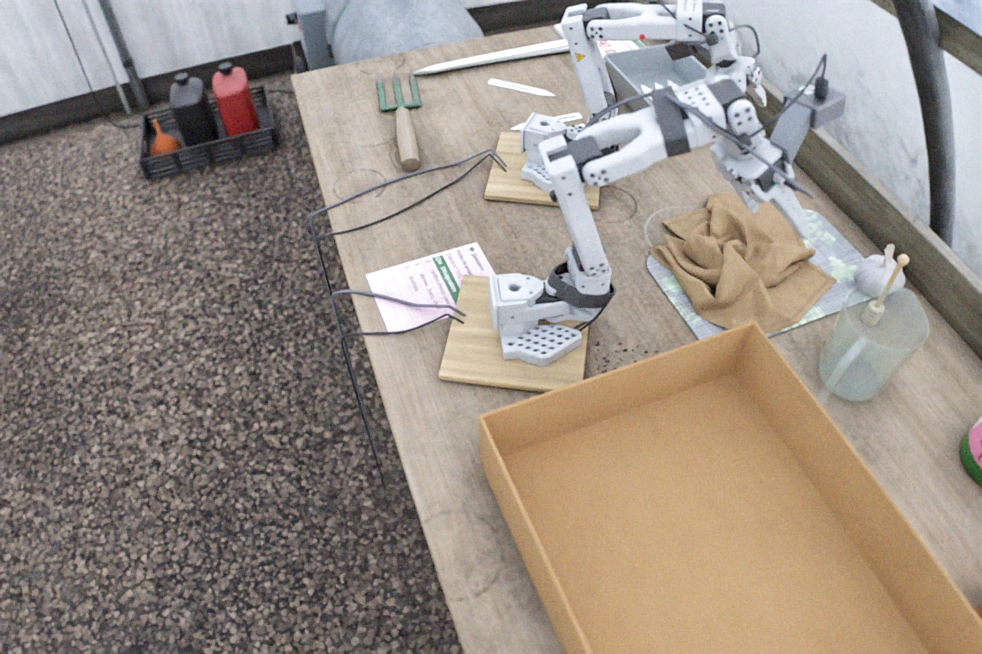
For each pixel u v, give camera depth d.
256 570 1.459
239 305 1.972
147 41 2.539
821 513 0.633
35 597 1.403
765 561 0.605
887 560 0.567
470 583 0.607
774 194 0.625
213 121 2.454
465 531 0.640
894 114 1.510
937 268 0.784
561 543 0.626
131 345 1.882
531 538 0.550
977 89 1.087
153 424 1.709
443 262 0.870
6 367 1.836
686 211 0.926
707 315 0.799
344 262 0.876
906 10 0.977
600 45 1.202
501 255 0.877
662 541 0.623
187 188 2.338
